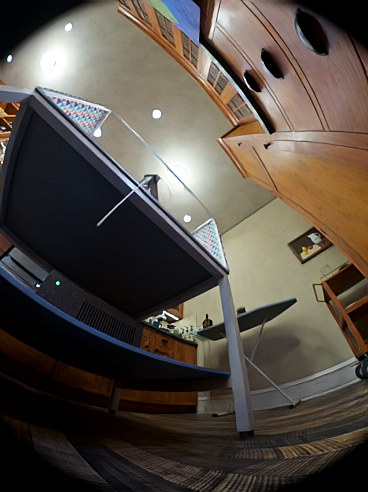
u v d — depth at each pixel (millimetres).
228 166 2566
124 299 1101
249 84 407
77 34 1035
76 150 471
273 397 969
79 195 628
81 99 608
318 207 650
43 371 632
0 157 1123
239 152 1473
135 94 1838
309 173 541
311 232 1833
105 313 490
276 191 1195
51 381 638
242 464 126
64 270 937
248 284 2105
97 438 199
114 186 613
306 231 1893
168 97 1897
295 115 355
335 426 160
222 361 1579
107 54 1370
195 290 950
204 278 942
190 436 337
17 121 353
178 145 2368
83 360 451
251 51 261
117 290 1037
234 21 191
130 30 1161
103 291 1054
